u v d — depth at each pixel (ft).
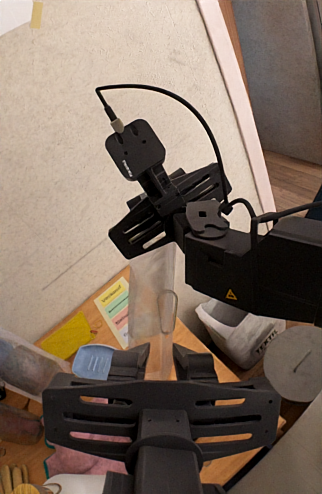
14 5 1.352
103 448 0.401
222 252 0.619
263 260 0.547
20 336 1.888
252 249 0.557
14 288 1.788
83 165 1.920
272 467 1.048
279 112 5.931
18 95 1.529
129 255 1.000
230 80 2.501
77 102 1.775
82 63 1.720
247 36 5.237
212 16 2.188
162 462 0.292
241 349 2.811
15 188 1.657
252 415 0.471
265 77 5.598
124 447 0.406
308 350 2.447
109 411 0.423
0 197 1.606
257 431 0.437
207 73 2.370
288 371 2.423
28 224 1.765
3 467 1.034
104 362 1.626
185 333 1.672
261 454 2.317
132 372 0.536
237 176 2.974
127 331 1.802
